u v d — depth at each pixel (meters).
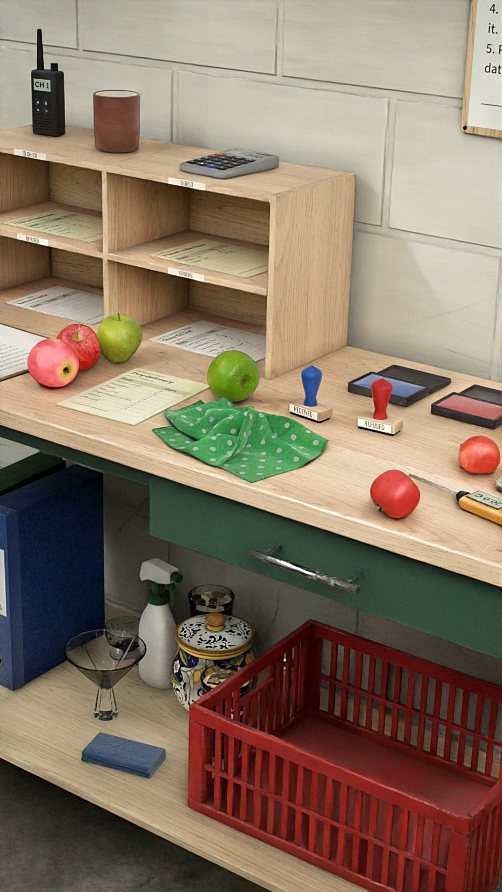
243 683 2.445
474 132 2.295
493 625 1.824
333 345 2.502
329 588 1.964
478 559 1.788
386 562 1.894
